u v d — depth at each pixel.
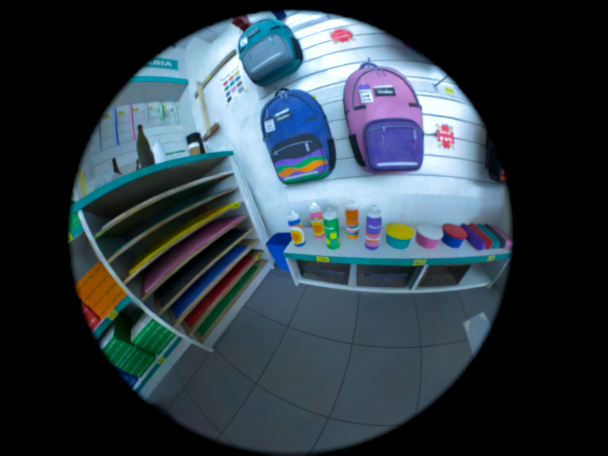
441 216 0.387
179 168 0.396
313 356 0.381
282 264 0.907
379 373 0.221
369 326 0.421
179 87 0.327
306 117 0.322
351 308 0.539
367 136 0.276
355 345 0.370
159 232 0.612
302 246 0.660
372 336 0.374
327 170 0.428
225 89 0.464
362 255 0.474
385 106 0.195
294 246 0.680
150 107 0.285
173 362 0.304
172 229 0.706
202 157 0.437
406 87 0.115
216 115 0.613
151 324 0.292
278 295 0.749
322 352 0.388
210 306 0.515
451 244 0.275
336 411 0.143
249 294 0.783
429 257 0.314
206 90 0.484
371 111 0.228
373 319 0.442
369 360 0.288
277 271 0.961
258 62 0.205
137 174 0.206
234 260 0.692
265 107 0.337
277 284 0.838
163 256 0.538
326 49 0.178
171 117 0.486
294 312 0.616
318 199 0.707
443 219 0.385
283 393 0.247
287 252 0.646
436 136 0.220
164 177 0.377
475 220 0.237
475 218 0.234
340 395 0.199
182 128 0.613
